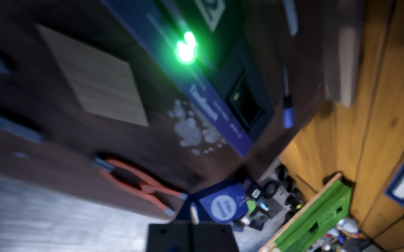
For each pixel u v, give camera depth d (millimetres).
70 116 187
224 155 334
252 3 197
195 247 146
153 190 293
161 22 138
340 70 284
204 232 165
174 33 147
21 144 183
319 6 234
